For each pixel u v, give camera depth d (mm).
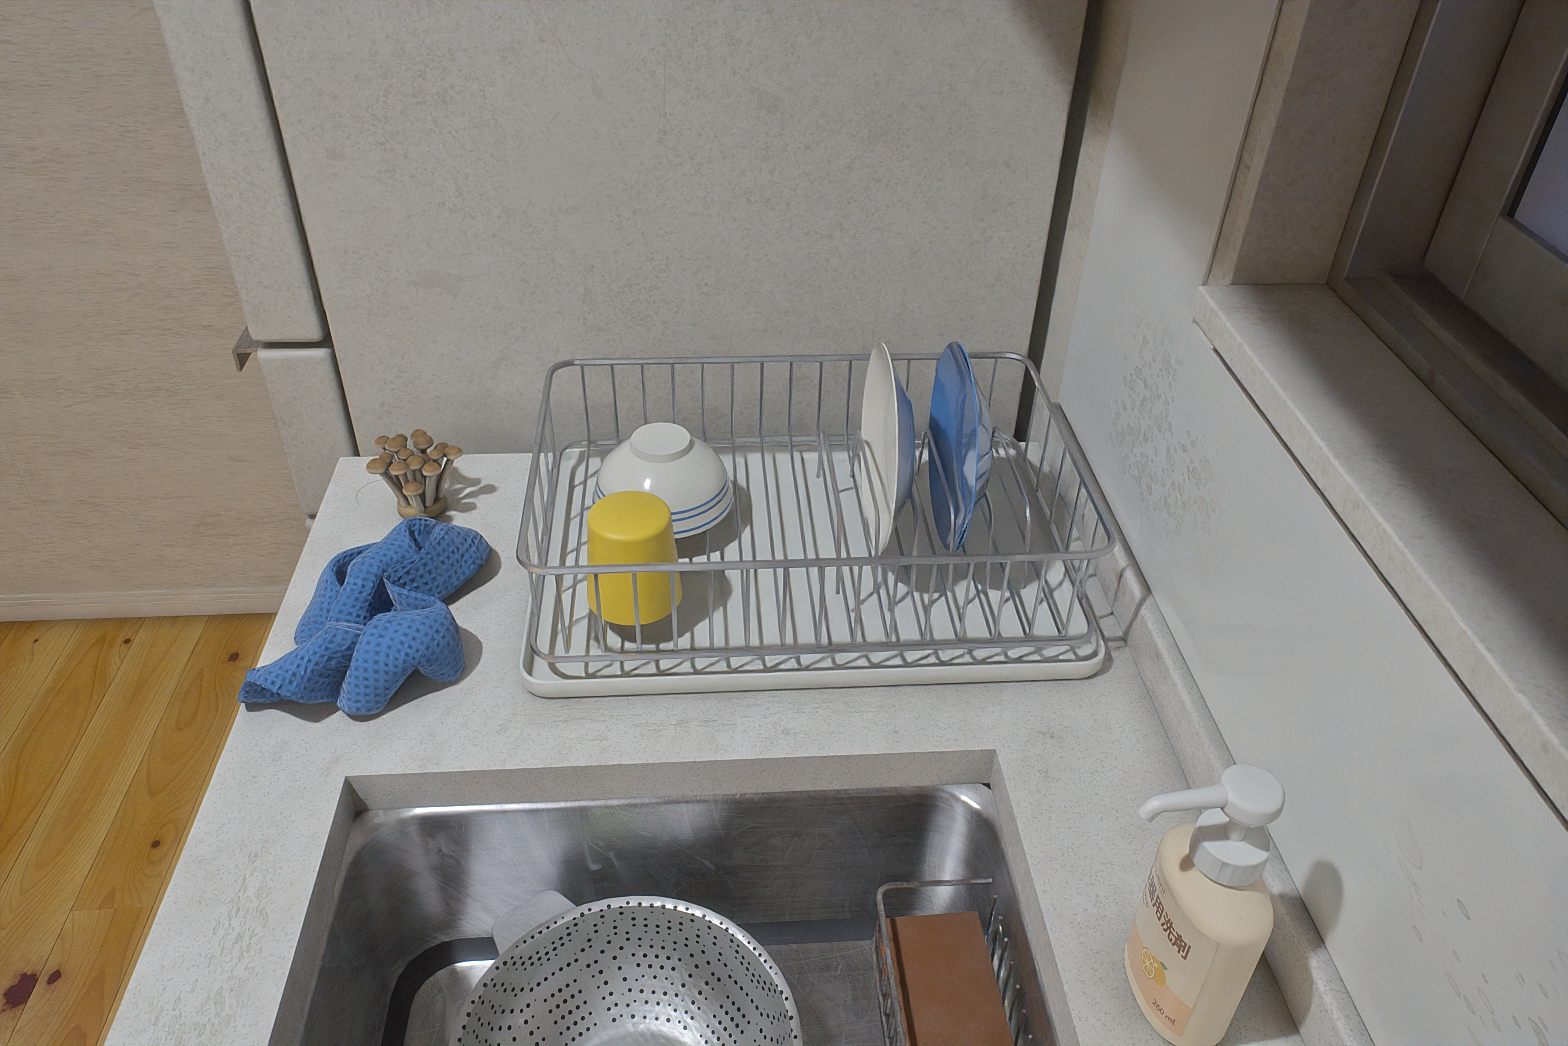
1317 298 704
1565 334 588
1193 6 771
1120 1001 659
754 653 826
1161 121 826
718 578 931
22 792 1820
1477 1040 516
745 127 958
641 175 976
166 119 1619
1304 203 689
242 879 710
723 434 1136
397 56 906
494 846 821
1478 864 511
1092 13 971
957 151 982
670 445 927
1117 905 707
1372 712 586
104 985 1572
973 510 839
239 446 1939
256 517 2027
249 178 955
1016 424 1229
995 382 1122
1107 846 741
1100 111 957
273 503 2012
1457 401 602
